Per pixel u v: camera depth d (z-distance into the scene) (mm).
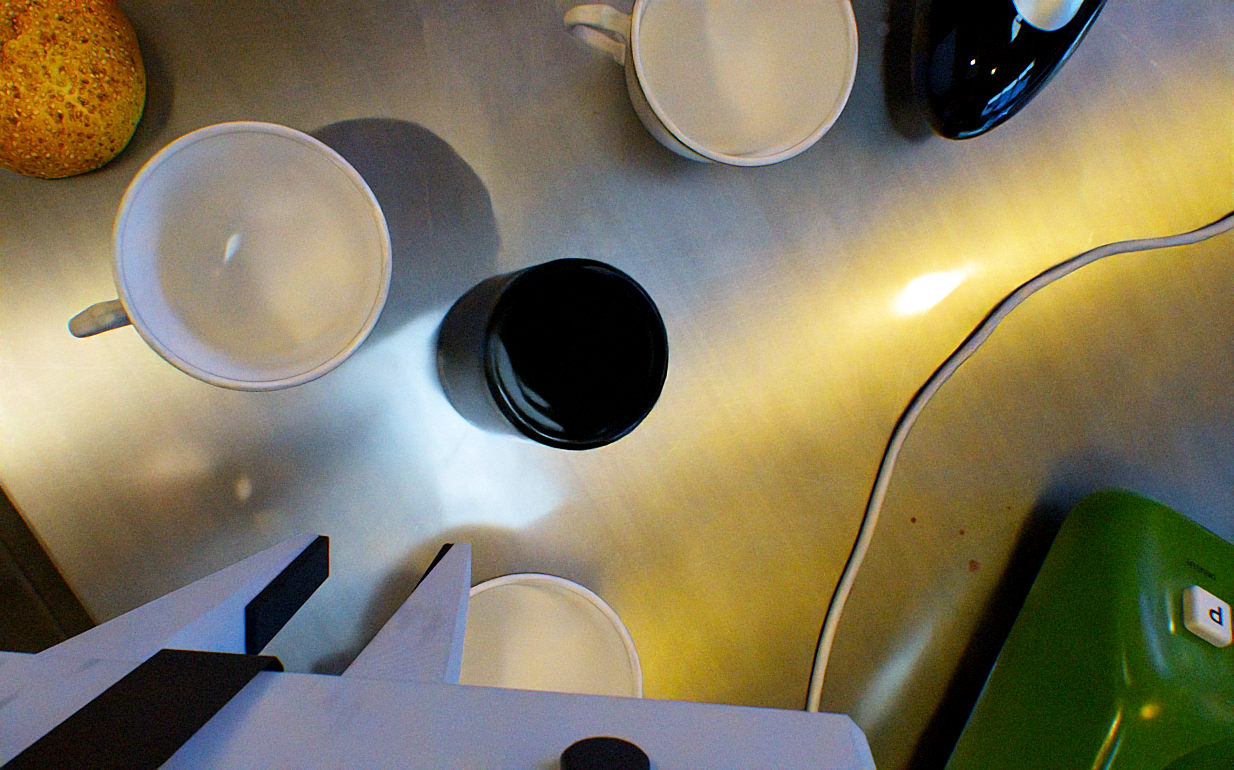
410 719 81
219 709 78
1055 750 455
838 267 500
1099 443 535
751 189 490
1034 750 463
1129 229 535
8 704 81
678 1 458
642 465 481
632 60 405
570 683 458
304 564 179
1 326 420
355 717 81
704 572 489
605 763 73
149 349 433
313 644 450
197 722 76
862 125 501
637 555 482
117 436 431
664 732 81
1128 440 538
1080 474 533
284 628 448
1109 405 535
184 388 436
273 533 446
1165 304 541
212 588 157
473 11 459
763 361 493
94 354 428
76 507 428
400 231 454
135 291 374
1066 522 510
